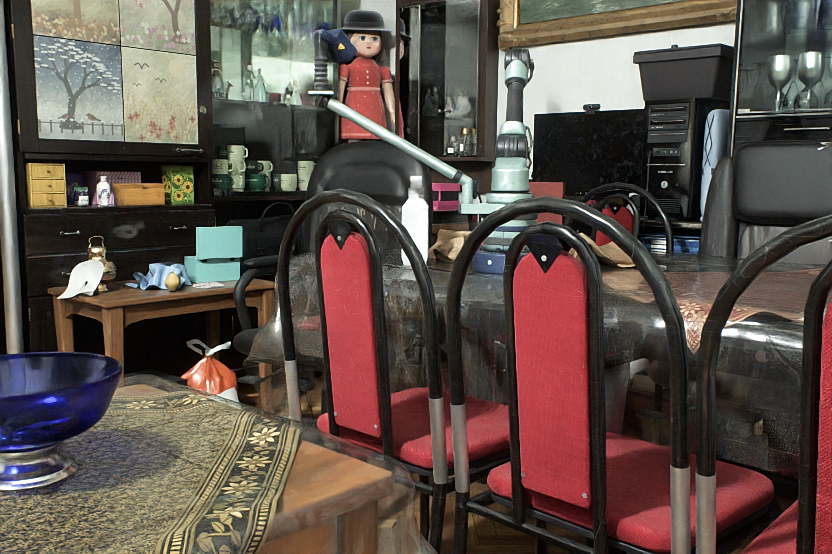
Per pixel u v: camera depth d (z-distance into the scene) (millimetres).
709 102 2853
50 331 3174
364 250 1508
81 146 3193
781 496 2626
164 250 3491
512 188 1992
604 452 1223
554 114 3481
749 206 2497
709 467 1099
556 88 3684
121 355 2845
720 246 2567
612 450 1571
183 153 3511
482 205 1991
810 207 2380
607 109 3522
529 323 1264
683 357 1098
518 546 2249
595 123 3352
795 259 2444
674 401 1114
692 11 3187
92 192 3463
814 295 963
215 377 3240
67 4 3112
